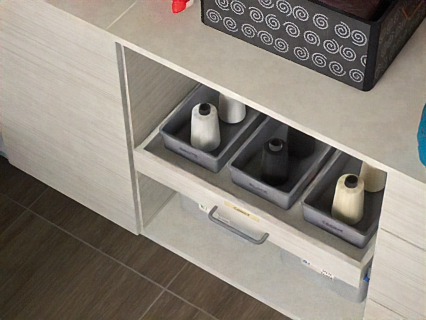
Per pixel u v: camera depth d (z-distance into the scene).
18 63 2.328
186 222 2.547
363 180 2.216
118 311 2.502
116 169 2.379
